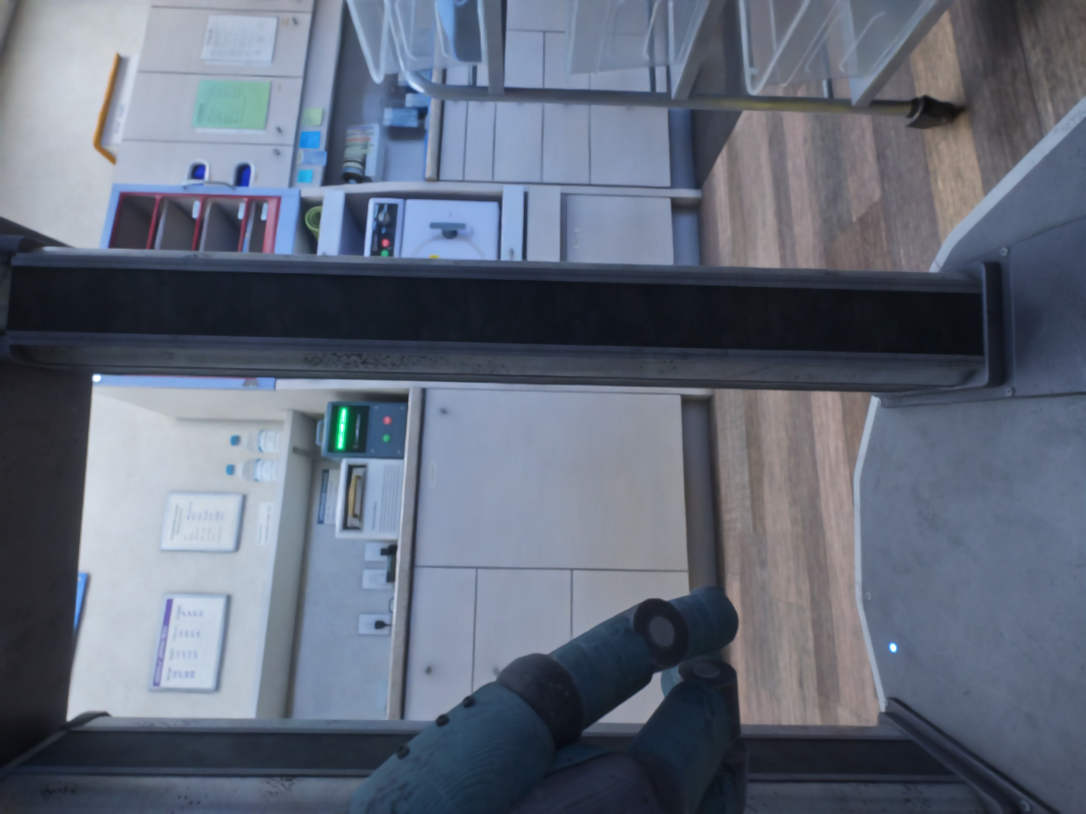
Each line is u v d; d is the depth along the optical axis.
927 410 0.449
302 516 2.132
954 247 0.425
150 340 0.359
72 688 2.016
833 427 1.036
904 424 0.475
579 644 0.134
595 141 1.880
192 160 2.145
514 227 1.758
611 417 1.660
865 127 0.959
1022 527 0.362
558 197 1.789
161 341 0.359
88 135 2.542
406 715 1.461
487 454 1.626
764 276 0.371
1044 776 0.343
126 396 1.860
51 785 0.357
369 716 2.019
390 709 1.445
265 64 2.256
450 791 0.101
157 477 2.196
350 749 0.401
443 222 1.759
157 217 1.854
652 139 1.887
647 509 1.600
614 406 1.668
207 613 2.075
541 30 1.981
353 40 2.699
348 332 0.364
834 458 1.030
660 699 1.486
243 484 2.198
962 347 0.372
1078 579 0.325
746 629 1.407
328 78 2.272
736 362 0.368
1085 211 0.326
